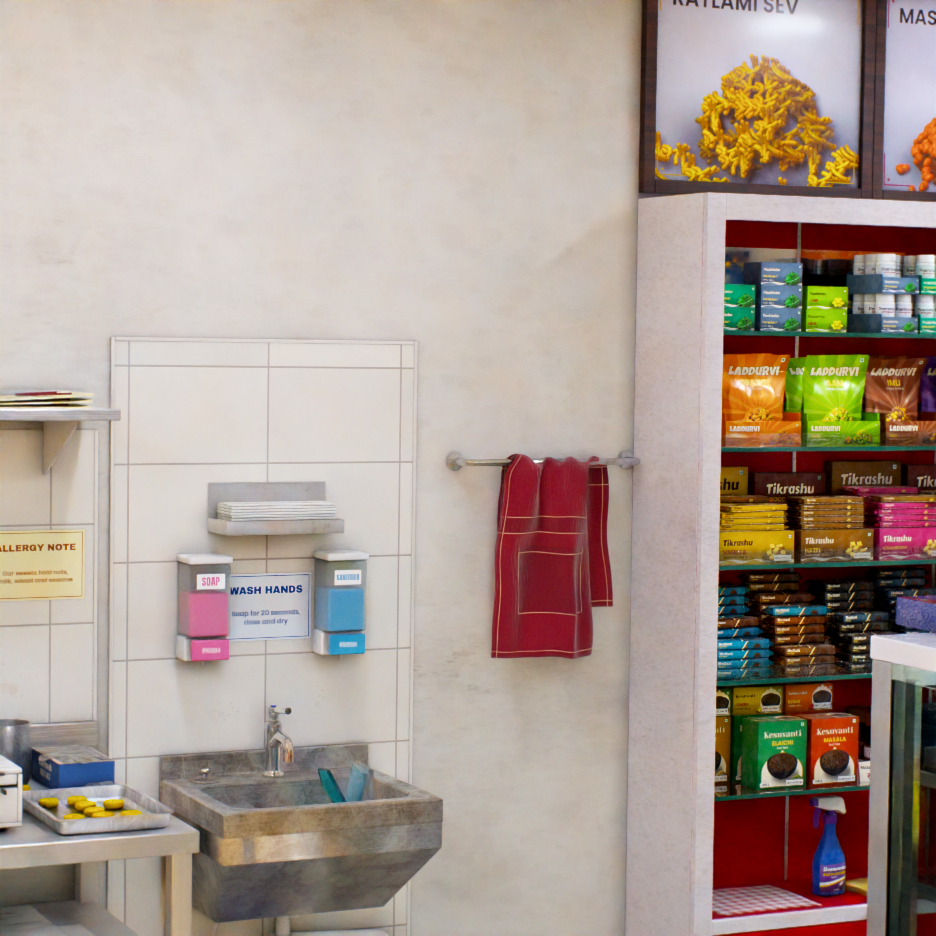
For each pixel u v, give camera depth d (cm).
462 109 515.7
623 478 537.2
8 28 473.5
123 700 490.3
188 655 489.7
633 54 532.4
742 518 523.3
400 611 515.3
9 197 475.4
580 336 530.7
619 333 534.8
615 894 542.1
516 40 520.2
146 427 489.2
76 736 485.1
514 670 528.3
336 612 500.7
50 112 477.9
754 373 524.9
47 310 479.8
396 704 516.1
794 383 537.5
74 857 420.1
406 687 516.9
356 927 515.0
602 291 532.4
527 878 532.5
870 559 535.3
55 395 464.2
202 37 490.3
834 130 554.2
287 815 463.7
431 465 517.2
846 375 534.9
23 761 466.9
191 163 490.8
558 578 520.0
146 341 488.2
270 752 497.7
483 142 518.2
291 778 497.1
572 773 535.8
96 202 482.9
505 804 529.2
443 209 515.1
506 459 516.8
